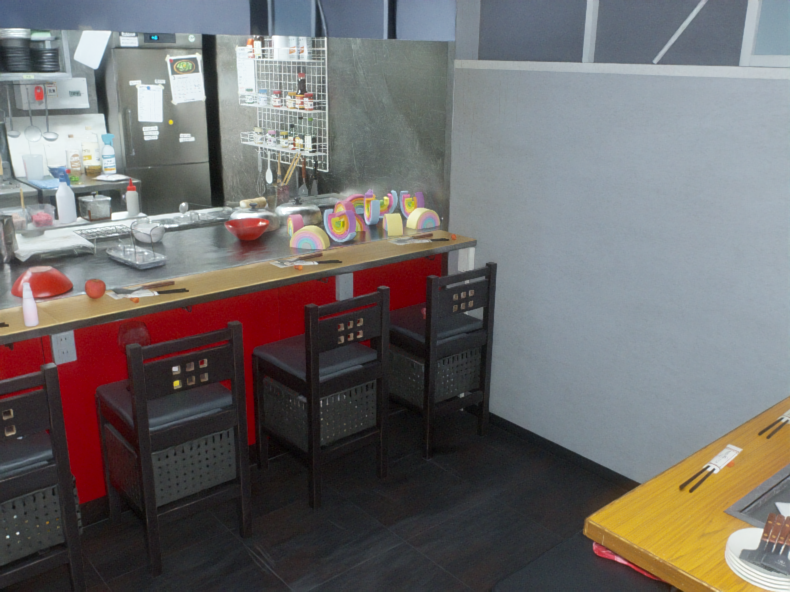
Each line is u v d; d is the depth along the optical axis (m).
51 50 4.602
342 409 2.923
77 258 3.027
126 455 2.497
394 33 3.073
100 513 2.796
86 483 2.725
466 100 3.313
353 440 2.949
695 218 2.608
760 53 2.465
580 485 3.083
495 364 3.483
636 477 3.000
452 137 3.420
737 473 1.839
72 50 5.006
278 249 3.210
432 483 3.081
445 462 3.240
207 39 5.288
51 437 2.179
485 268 3.199
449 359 3.258
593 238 2.943
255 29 2.679
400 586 2.485
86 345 2.602
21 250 2.971
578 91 2.870
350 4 2.906
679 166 2.617
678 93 2.570
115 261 2.993
